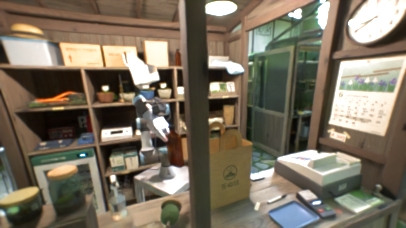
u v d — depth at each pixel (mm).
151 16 2055
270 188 1070
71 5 1765
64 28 1785
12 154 1500
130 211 914
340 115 1206
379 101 1012
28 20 1689
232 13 2145
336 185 964
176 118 2017
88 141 1727
